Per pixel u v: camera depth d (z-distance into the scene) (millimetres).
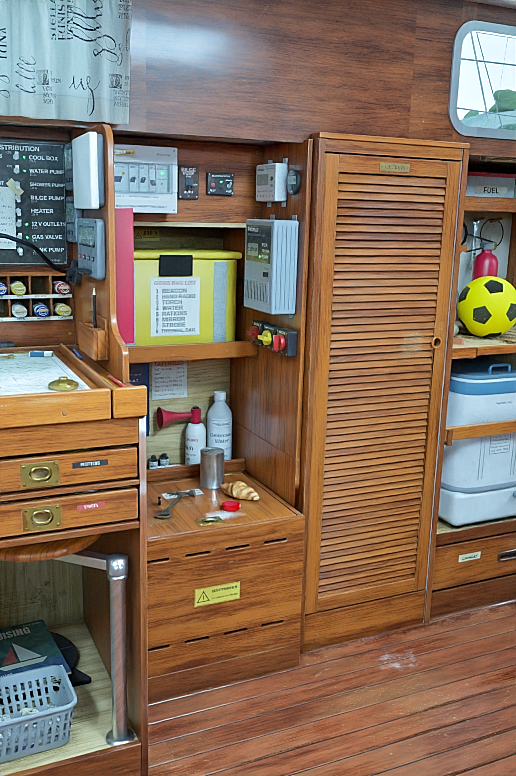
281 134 1958
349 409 2177
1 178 1854
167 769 1793
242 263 2397
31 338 1980
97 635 2043
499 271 2948
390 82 2055
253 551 2078
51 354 1867
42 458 1453
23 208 1890
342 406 2170
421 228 2148
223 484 2286
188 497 2242
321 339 2083
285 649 2191
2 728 1599
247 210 2220
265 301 2082
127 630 1730
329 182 1991
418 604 2444
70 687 1714
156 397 2459
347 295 2097
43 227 1919
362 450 2226
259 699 2061
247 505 2192
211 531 2010
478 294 2437
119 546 1743
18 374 1665
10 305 1939
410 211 2122
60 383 1528
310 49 1941
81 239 1777
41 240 1924
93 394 1456
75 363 1781
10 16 1597
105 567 1618
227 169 2168
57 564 2143
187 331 2266
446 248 2190
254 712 2007
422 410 2285
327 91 1985
